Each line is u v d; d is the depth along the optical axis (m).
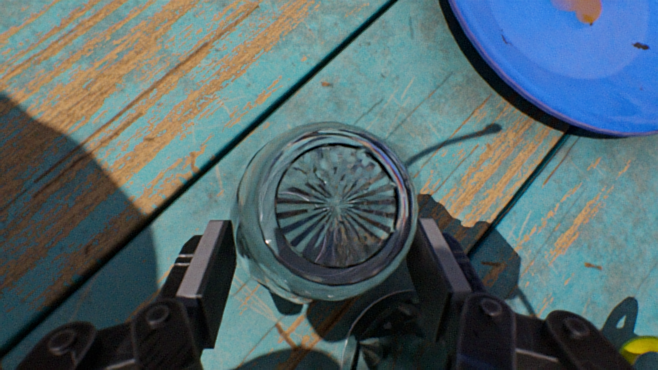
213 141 0.189
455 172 0.210
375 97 0.208
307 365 0.180
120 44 0.188
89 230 0.173
